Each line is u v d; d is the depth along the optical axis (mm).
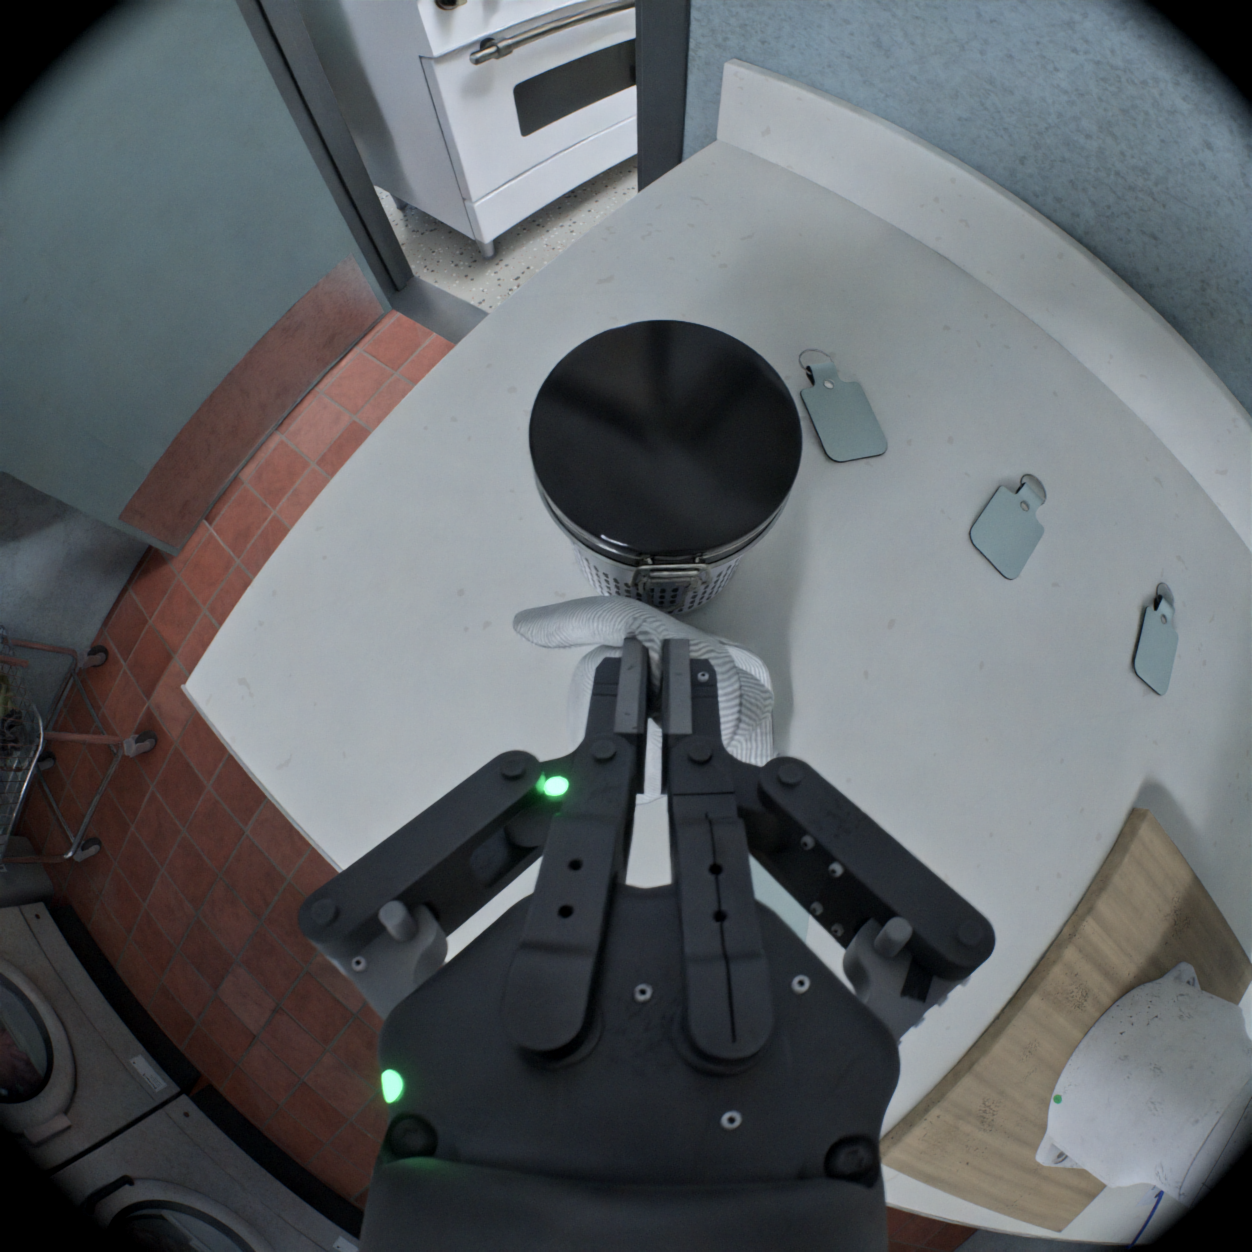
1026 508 328
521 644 324
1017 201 293
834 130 337
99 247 573
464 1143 57
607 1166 55
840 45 271
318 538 339
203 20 383
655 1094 65
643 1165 55
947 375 358
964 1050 267
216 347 981
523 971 74
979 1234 802
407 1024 72
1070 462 345
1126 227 246
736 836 96
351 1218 839
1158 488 341
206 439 1120
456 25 647
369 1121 968
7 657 737
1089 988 253
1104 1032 234
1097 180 234
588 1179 51
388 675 322
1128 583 326
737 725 171
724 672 170
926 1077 264
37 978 720
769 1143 57
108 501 945
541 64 863
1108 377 351
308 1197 822
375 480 346
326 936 83
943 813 300
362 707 318
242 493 1287
